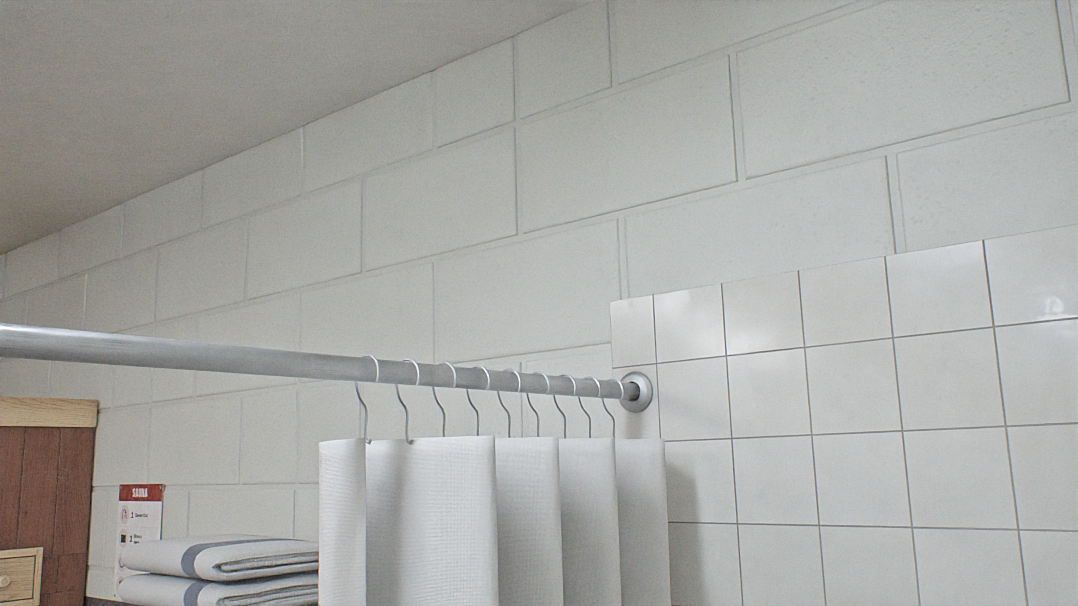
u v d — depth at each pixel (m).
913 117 1.089
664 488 1.148
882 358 1.069
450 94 1.634
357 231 1.760
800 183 1.173
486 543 0.882
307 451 1.776
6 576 2.117
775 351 1.157
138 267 2.332
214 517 1.960
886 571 1.036
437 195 1.623
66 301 2.592
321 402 1.766
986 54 1.043
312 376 0.847
